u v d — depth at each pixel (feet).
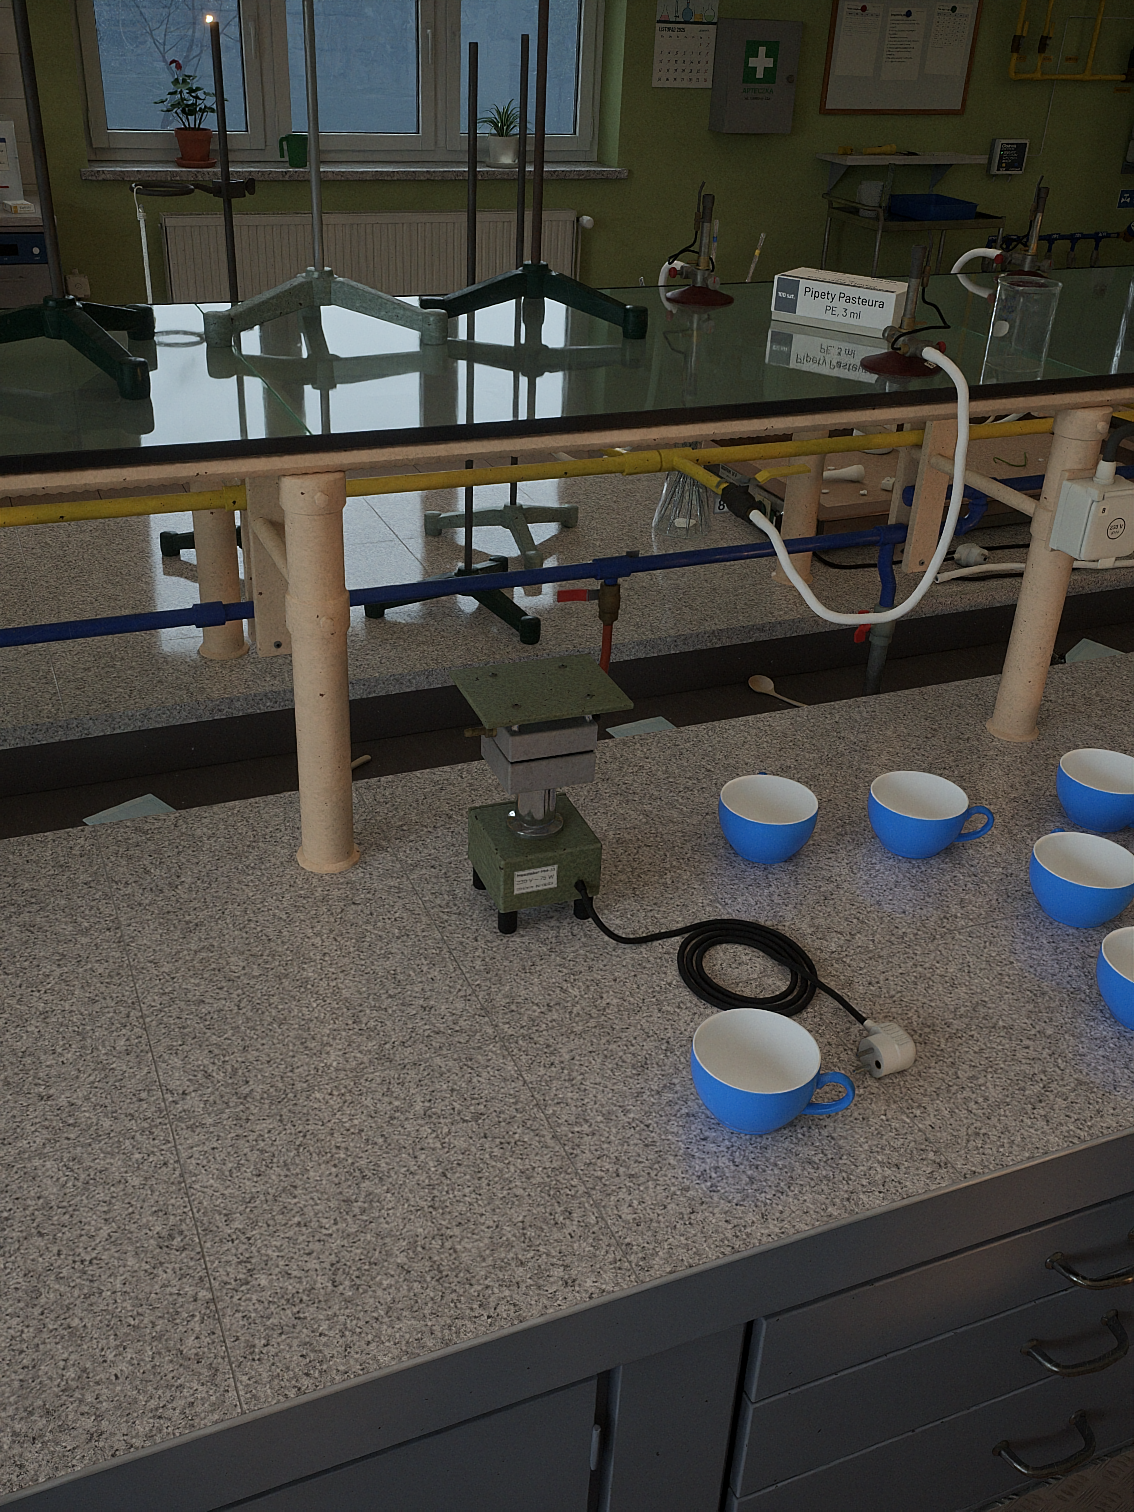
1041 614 5.928
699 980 4.584
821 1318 4.067
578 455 19.240
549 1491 3.922
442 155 20.903
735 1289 3.694
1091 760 5.730
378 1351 3.341
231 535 6.338
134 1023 4.313
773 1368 4.087
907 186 23.361
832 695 7.264
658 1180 3.848
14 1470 3.051
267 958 4.619
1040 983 4.692
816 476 7.422
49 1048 4.201
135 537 7.855
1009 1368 4.637
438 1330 3.398
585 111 21.365
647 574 7.727
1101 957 4.499
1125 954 4.661
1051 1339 4.659
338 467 4.446
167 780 6.220
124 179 18.598
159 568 7.480
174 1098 4.040
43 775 6.057
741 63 20.797
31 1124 3.930
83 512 5.142
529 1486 3.873
